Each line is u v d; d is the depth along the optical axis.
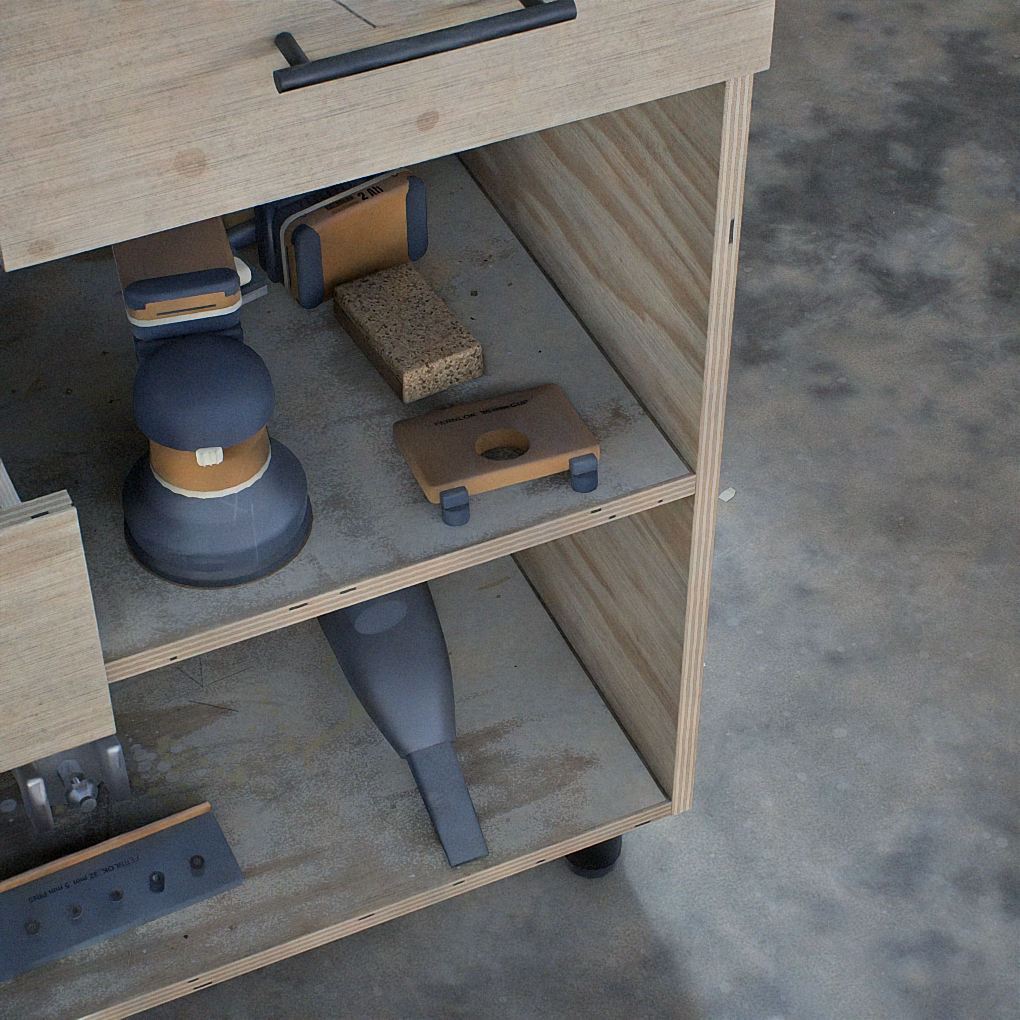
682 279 1.496
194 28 1.155
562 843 1.787
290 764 1.839
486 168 1.779
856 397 2.333
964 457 2.271
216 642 1.478
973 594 2.141
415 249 1.721
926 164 2.611
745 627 2.111
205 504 1.470
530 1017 1.818
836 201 2.562
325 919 1.734
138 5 1.134
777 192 2.574
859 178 2.592
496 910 1.890
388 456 1.583
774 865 1.922
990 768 1.995
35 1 1.109
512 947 1.864
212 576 1.489
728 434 2.294
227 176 1.222
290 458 1.526
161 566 1.495
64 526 1.324
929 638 2.102
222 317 1.485
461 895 1.900
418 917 1.885
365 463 1.578
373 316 1.643
